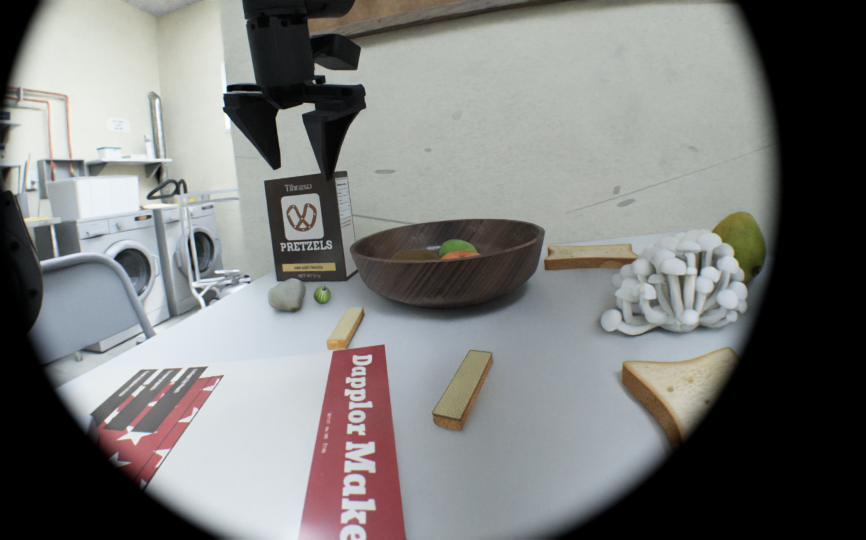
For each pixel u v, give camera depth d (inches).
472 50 23.84
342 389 9.50
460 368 9.54
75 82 95.45
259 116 14.42
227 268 128.07
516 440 6.92
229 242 127.31
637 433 6.25
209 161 127.48
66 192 75.15
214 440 7.56
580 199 22.86
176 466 6.57
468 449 6.89
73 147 94.09
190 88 127.95
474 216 24.35
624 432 6.41
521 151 23.51
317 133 11.77
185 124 129.07
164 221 96.90
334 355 11.55
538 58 22.98
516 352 10.57
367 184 25.82
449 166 24.54
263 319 15.88
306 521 5.25
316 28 25.41
